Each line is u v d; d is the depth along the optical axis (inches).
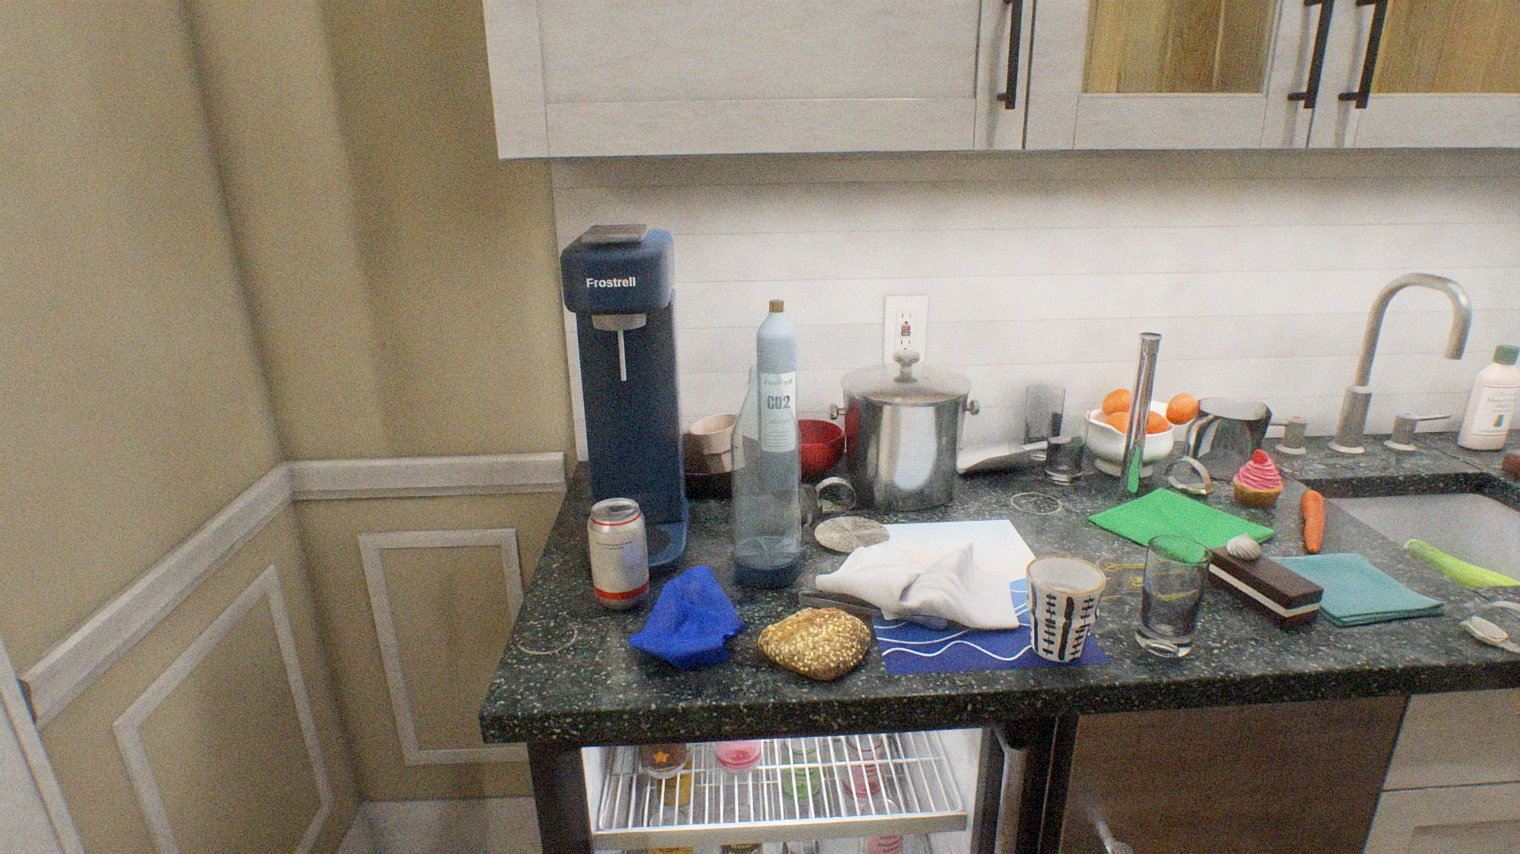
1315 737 36.12
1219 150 39.44
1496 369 53.76
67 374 36.69
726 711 32.51
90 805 37.08
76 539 36.90
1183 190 51.87
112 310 39.58
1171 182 51.67
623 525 37.18
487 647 60.51
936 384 46.72
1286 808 37.43
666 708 32.32
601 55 36.19
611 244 38.17
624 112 36.74
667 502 44.83
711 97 37.02
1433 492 52.29
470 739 63.16
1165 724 35.37
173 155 44.39
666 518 45.14
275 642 53.12
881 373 48.30
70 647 35.53
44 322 35.48
